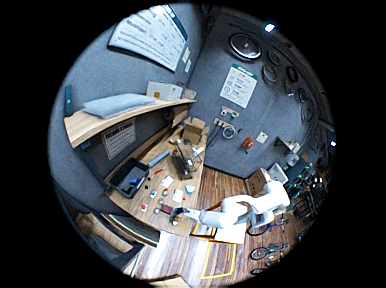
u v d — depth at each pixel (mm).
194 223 1059
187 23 239
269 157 1718
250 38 444
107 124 150
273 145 1532
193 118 1536
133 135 624
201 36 593
